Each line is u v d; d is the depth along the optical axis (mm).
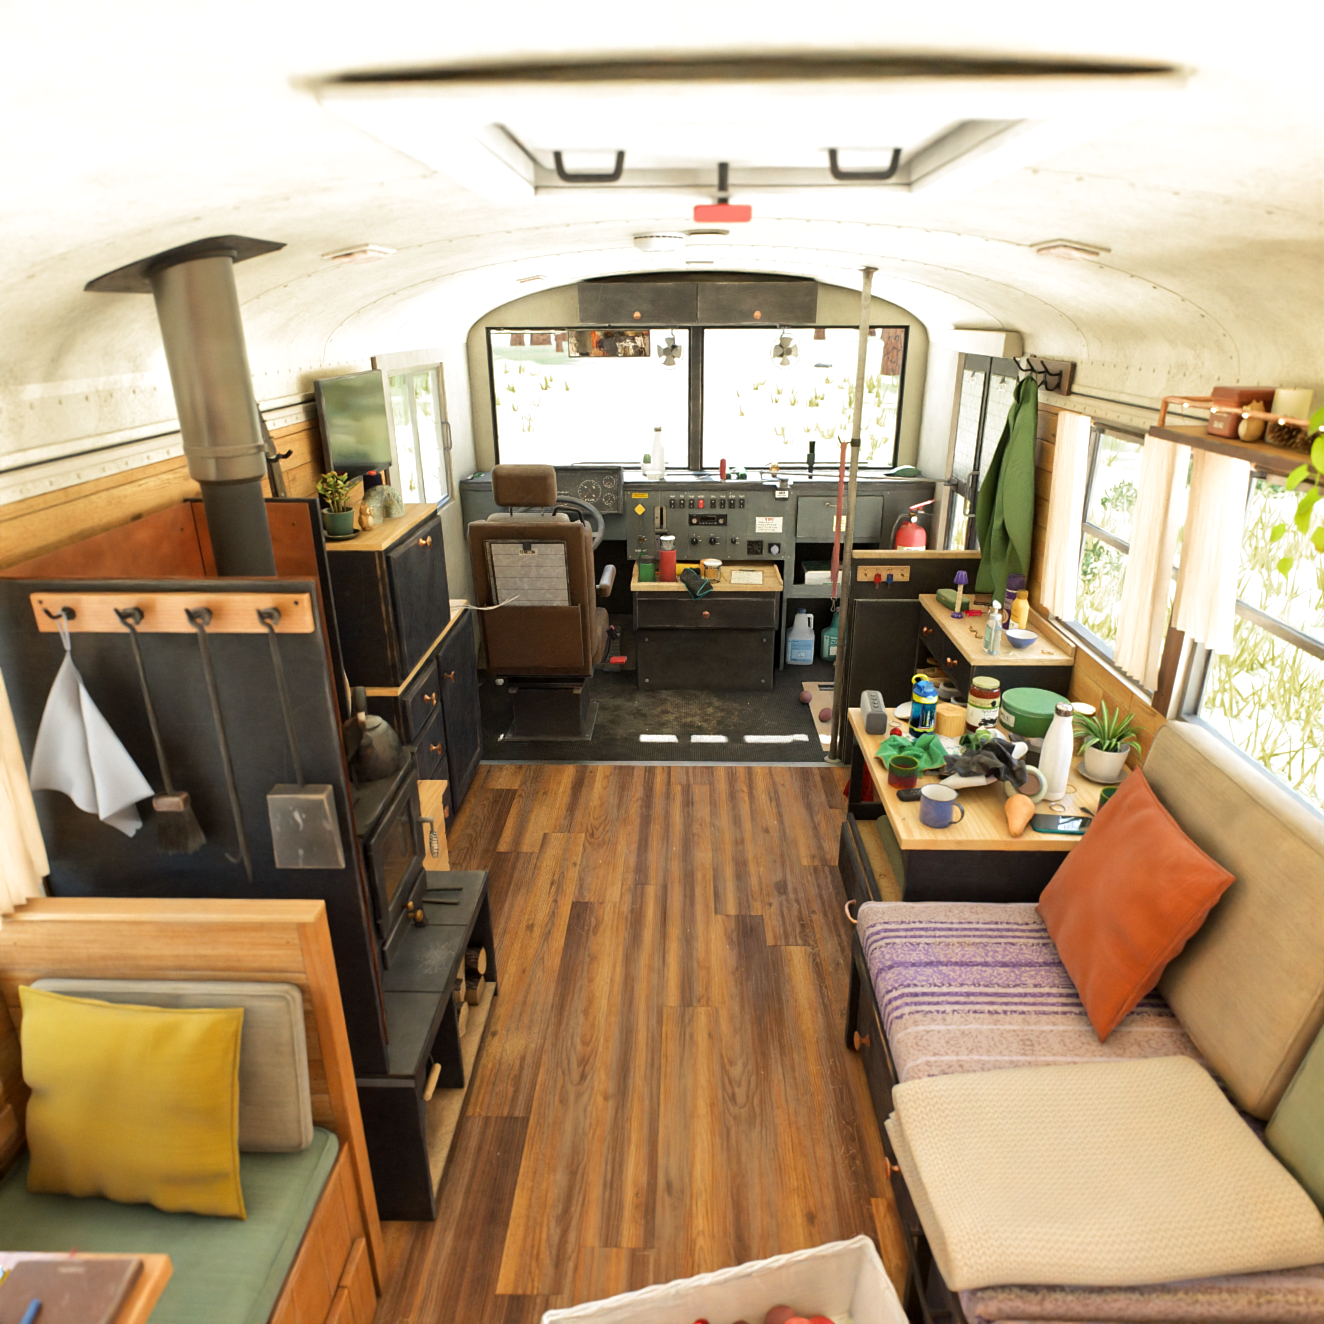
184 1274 1272
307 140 901
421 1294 1705
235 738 1438
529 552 3345
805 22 617
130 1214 1356
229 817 1493
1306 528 1399
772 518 4381
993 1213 1297
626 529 4420
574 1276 1736
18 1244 1313
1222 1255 1254
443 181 1217
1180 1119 1439
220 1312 1229
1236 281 1623
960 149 1016
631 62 710
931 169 1137
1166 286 1865
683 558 4466
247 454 1535
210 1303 1238
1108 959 1692
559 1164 1963
